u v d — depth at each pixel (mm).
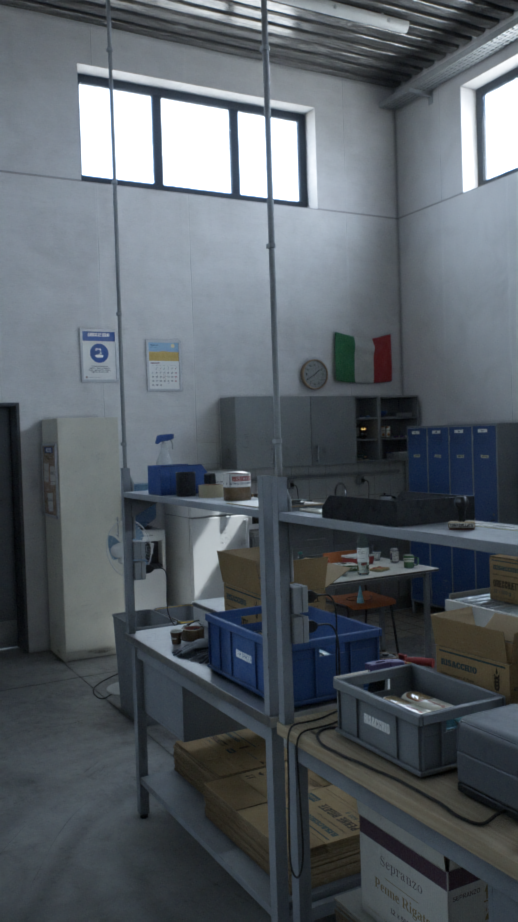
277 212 8058
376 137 8612
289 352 8134
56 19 7023
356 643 2827
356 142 8493
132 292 7362
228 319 7814
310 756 2486
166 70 7499
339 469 8423
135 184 7565
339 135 8393
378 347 8602
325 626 3157
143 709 3837
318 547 7622
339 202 8399
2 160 6821
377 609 8025
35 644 6978
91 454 6682
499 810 1921
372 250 8598
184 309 7600
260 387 7983
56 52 7025
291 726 2526
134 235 7367
